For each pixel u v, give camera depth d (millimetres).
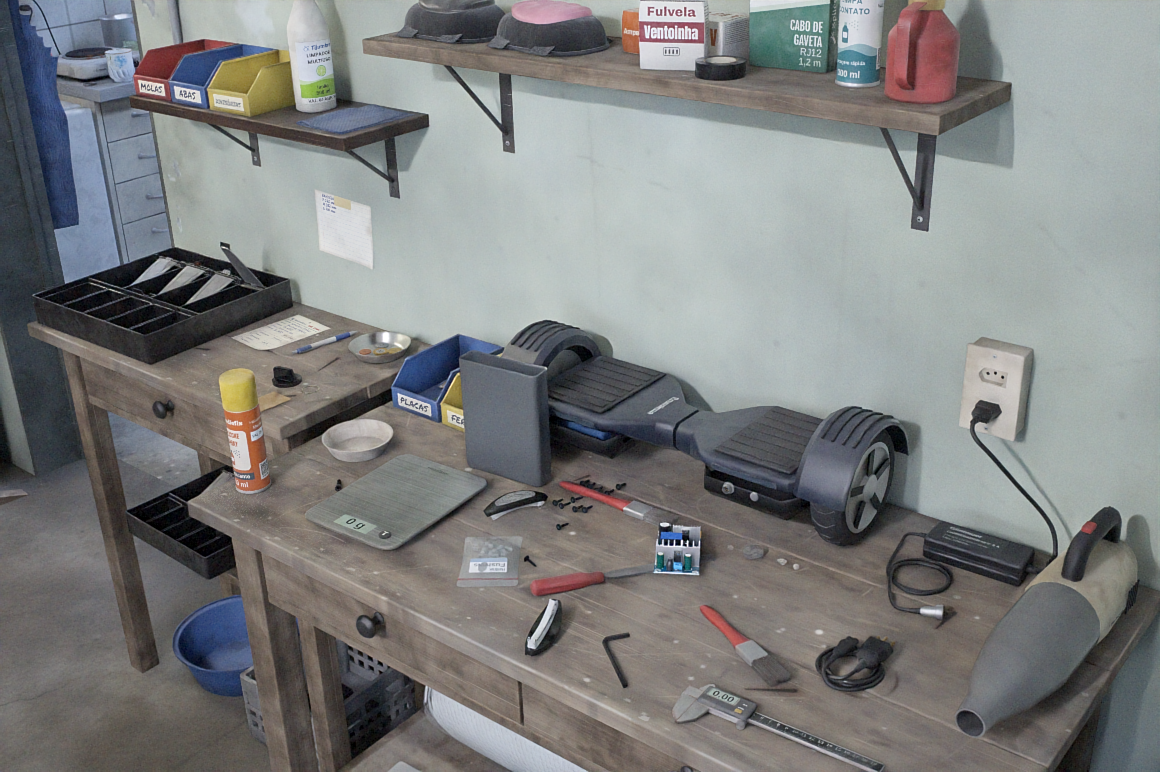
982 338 1641
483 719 2138
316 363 2265
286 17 2276
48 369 3577
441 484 1865
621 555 1714
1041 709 1408
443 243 2225
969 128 1561
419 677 1742
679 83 1563
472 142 2096
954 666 1481
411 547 1747
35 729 2646
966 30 1520
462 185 2146
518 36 1755
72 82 4217
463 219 2173
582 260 2035
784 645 1527
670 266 1928
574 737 1569
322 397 2138
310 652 2311
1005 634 1532
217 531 2600
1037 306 1586
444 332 2306
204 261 2641
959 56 1537
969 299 1640
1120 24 1410
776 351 1860
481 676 1647
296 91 2162
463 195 2153
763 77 1566
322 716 2366
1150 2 1382
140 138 4295
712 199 1837
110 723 2658
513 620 1588
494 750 2138
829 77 1556
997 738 1368
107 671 2817
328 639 2311
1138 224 1474
